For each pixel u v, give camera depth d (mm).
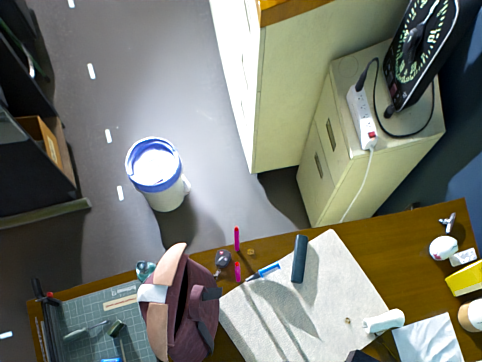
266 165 1387
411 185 1141
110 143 1542
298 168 1425
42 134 1309
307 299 761
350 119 927
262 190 1531
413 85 845
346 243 770
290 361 756
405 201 1199
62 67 1555
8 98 1335
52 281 1516
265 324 759
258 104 1031
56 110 1548
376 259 769
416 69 827
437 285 766
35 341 763
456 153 931
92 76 1553
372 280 767
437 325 761
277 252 769
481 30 841
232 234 1522
